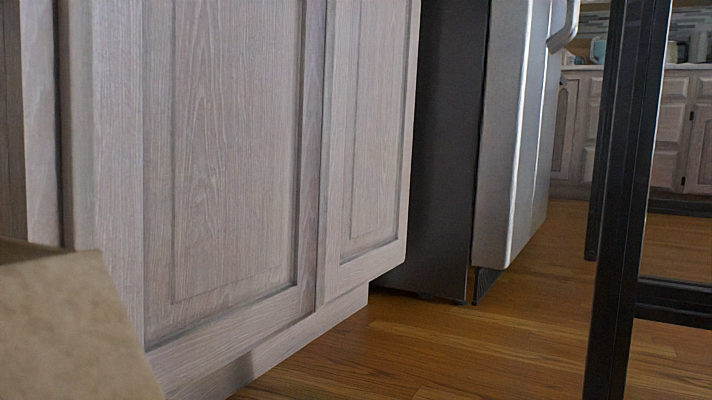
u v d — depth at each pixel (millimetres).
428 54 1106
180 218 478
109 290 226
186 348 501
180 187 474
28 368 186
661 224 2643
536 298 1266
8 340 185
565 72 3491
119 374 212
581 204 3381
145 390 218
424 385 791
